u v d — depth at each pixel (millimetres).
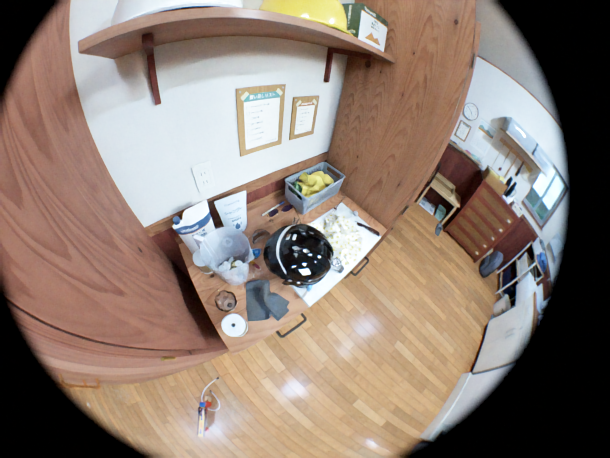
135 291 273
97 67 194
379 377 705
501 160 955
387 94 563
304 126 762
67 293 83
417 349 800
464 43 193
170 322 347
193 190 620
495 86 672
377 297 1247
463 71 258
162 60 303
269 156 759
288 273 505
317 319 1146
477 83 903
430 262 1444
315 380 771
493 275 1057
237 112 537
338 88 740
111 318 145
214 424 422
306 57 540
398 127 588
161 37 197
